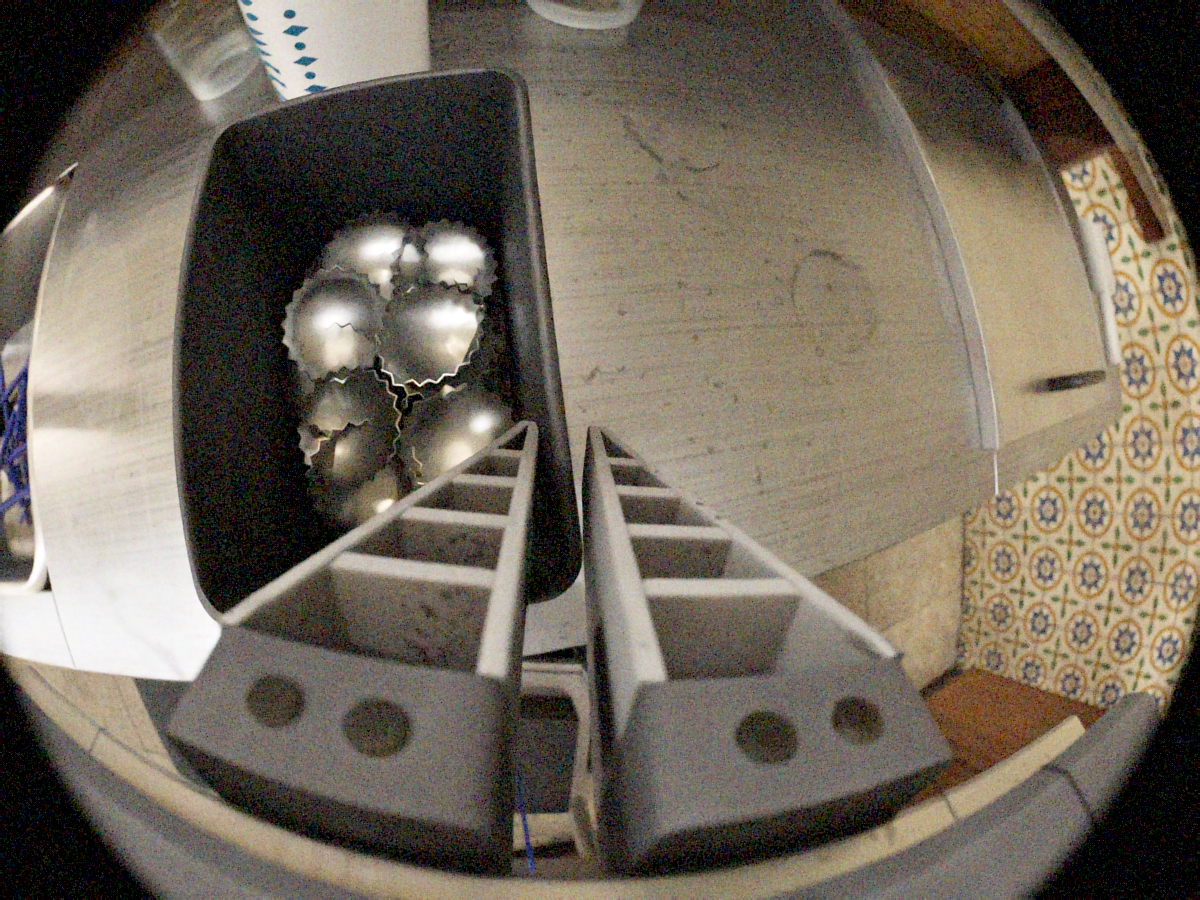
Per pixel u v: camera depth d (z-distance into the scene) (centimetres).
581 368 19.1
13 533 20.5
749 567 5.3
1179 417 46.7
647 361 19.7
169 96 13.9
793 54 22.9
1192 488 42.2
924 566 134.7
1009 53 28.5
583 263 19.3
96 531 13.7
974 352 24.1
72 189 12.1
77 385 13.4
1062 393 27.1
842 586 126.1
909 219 24.0
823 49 23.7
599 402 19.3
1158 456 55.9
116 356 14.2
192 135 14.8
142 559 14.5
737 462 20.5
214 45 14.4
